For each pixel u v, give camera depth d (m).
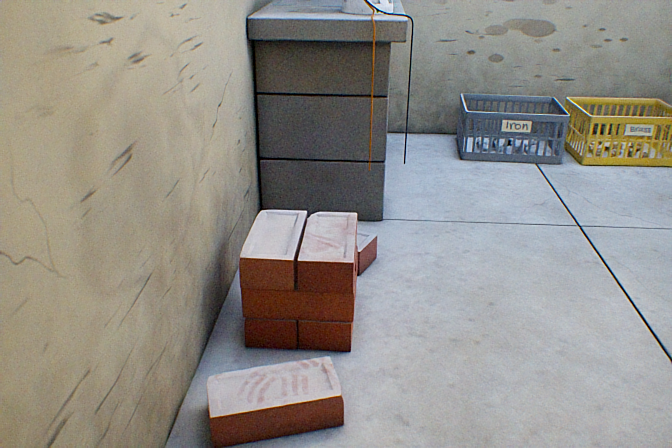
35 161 0.607
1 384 0.561
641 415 1.133
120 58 0.806
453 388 1.199
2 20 0.543
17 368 0.587
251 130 1.725
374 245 1.640
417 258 1.680
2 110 0.549
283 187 1.861
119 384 0.839
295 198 1.875
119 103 0.808
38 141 0.612
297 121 1.767
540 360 1.280
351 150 1.796
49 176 0.635
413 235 1.808
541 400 1.169
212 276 1.338
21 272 0.589
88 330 0.739
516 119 2.320
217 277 1.384
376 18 1.582
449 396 1.178
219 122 1.353
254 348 1.309
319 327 1.277
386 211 1.962
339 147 1.794
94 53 0.729
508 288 1.541
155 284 0.973
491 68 2.584
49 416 0.651
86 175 0.720
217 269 1.381
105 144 0.769
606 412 1.140
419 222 1.890
